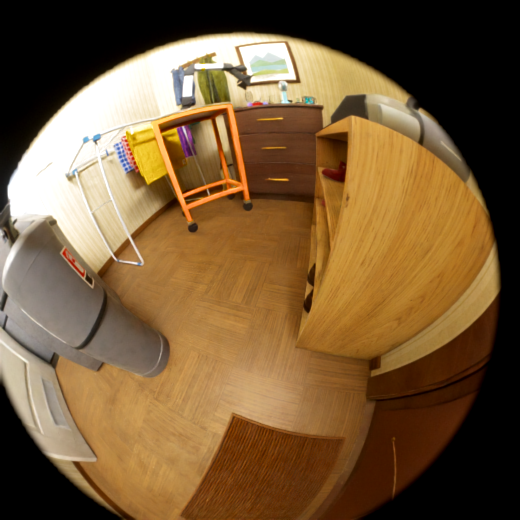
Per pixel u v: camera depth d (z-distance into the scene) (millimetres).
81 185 556
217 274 745
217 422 378
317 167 536
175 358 528
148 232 1229
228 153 1186
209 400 426
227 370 482
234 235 918
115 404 410
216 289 692
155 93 511
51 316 146
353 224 130
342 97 351
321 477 191
